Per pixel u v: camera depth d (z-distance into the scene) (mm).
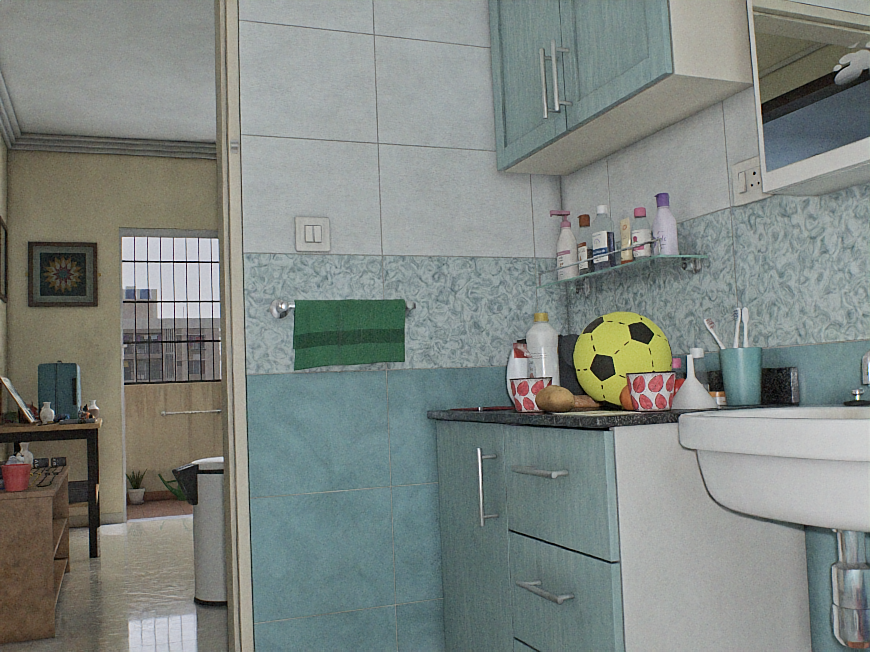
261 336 2086
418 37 2308
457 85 2338
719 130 1791
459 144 2324
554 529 1609
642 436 1468
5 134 5567
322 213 2168
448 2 2350
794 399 1584
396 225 2238
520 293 2351
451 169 2309
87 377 5960
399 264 2231
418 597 2171
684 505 1487
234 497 2066
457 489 2055
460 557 2042
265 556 2043
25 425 4622
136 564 4454
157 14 4135
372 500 2150
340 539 2112
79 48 4488
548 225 2402
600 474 1456
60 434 4692
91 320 6002
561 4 1972
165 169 6276
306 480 2094
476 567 1954
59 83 4972
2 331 5548
